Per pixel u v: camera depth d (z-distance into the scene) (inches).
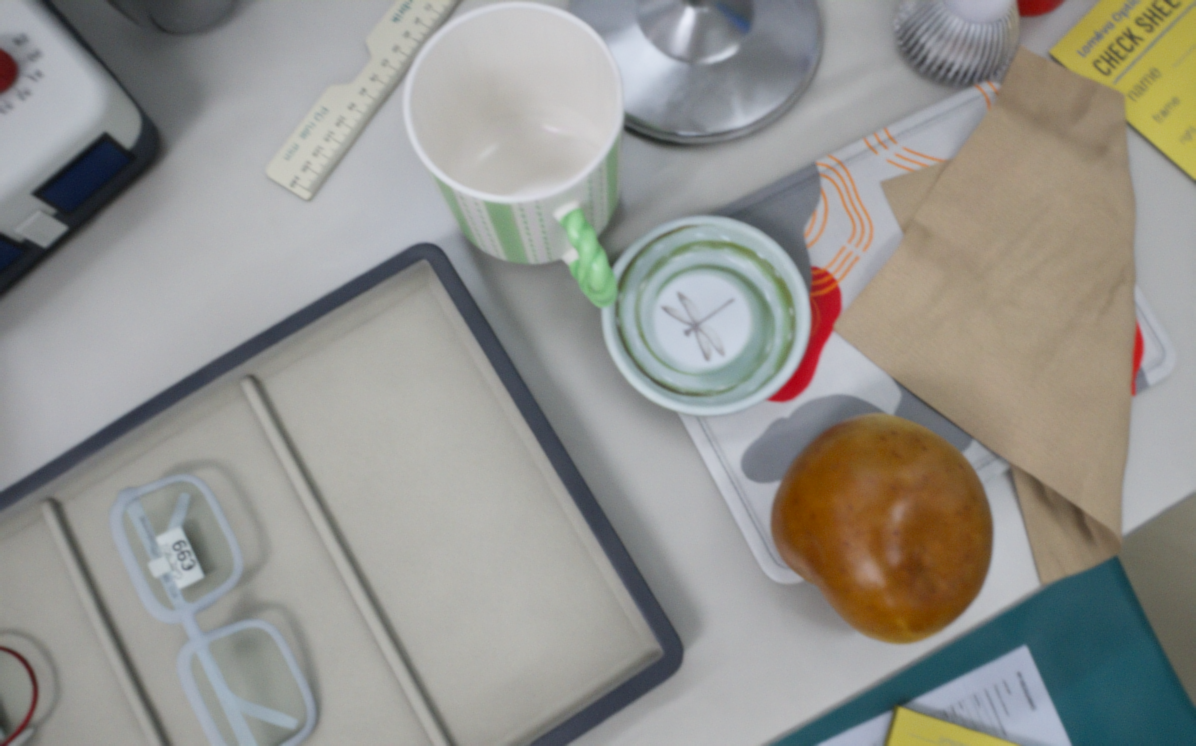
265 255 15.79
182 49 16.80
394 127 16.32
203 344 15.44
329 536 14.23
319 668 13.96
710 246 15.02
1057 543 14.39
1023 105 15.88
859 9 16.75
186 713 13.81
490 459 14.67
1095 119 15.82
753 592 14.35
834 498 12.01
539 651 13.97
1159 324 15.13
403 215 15.92
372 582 14.25
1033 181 15.37
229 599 14.22
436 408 14.88
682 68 15.79
